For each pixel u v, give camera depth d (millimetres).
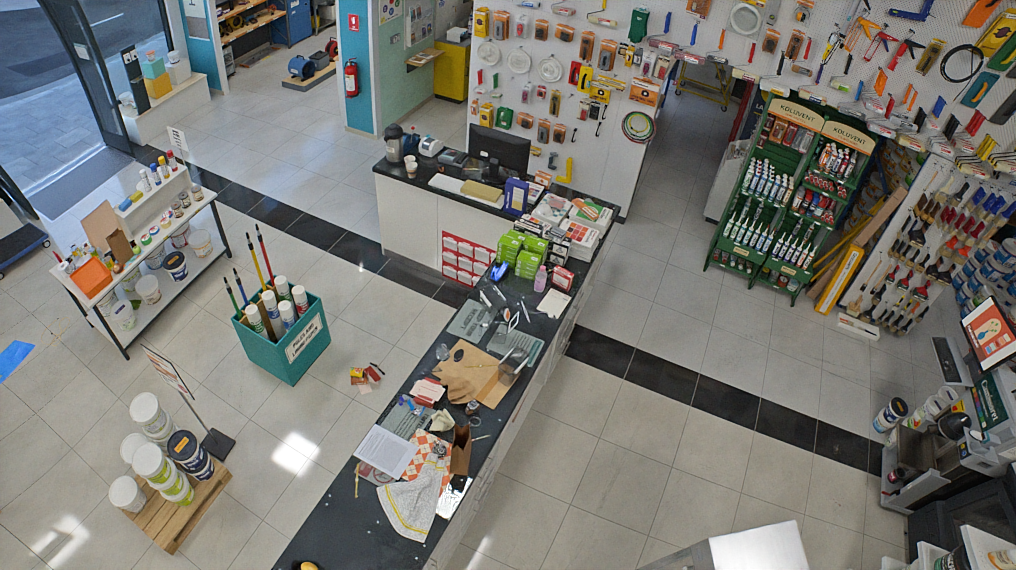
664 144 7014
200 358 4054
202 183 5689
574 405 4126
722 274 5315
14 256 4366
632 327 4728
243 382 3959
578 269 3714
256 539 3092
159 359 2727
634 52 4400
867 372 4521
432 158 4506
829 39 3436
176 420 3615
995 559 2108
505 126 5477
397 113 6667
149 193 3946
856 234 4774
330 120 6779
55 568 2683
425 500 2468
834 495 3607
